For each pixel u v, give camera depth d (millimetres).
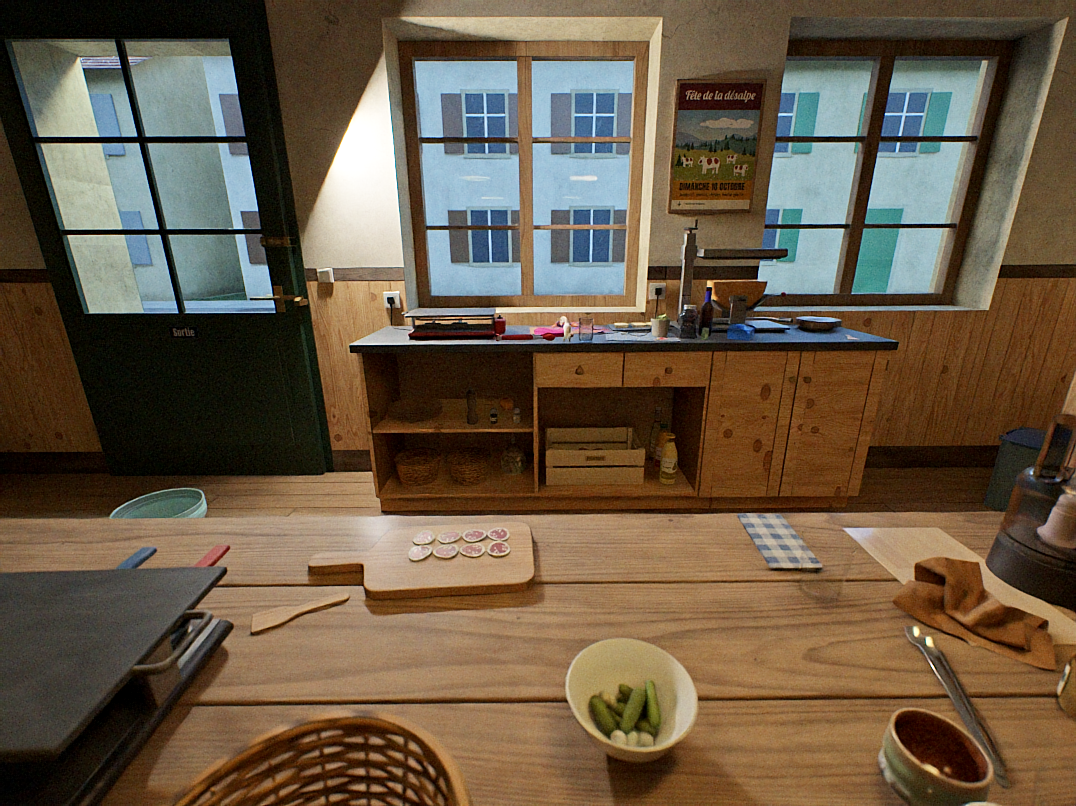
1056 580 720
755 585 773
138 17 2159
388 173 2415
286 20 2216
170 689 550
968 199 2712
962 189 2725
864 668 618
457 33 2381
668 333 2335
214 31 2178
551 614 713
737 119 2340
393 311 2624
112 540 901
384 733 414
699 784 484
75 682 471
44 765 473
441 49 2472
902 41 2478
